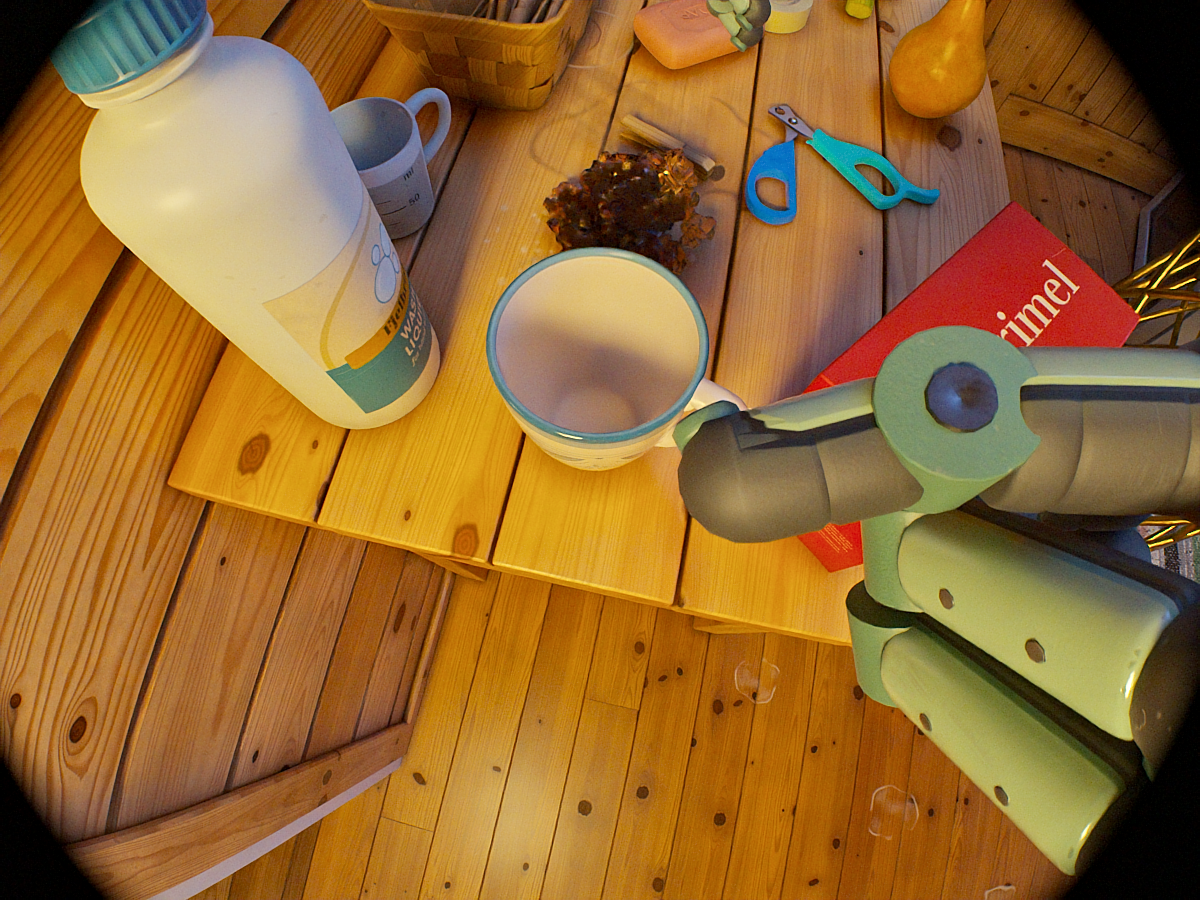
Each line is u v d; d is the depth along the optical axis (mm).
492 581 1000
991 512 57
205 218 159
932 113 384
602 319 284
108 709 293
